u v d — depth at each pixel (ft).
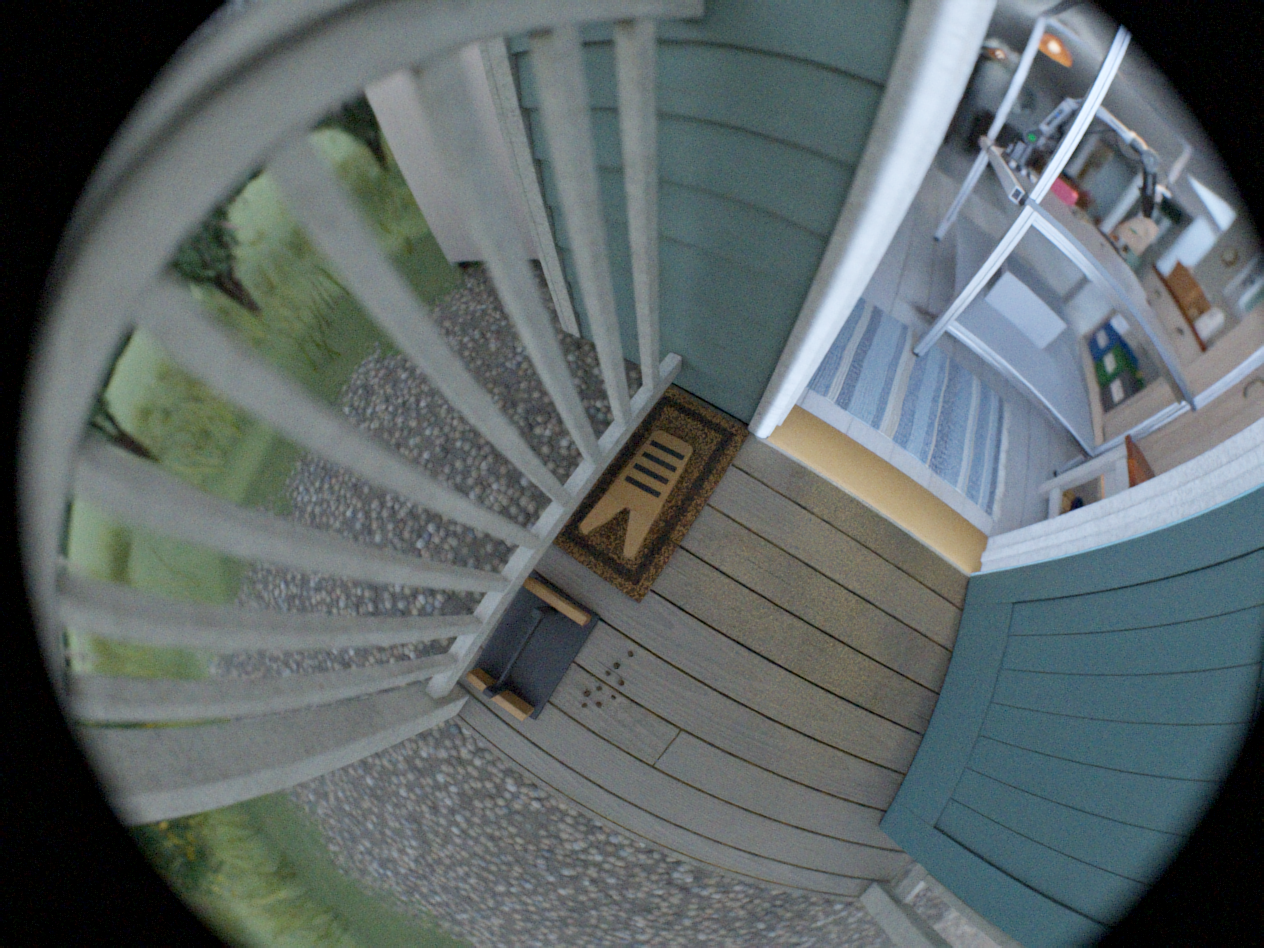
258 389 0.423
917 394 3.241
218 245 2.344
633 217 1.331
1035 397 2.528
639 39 0.557
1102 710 0.662
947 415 3.163
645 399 2.684
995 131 2.070
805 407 3.183
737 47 0.688
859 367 3.357
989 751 1.359
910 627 2.537
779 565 2.708
